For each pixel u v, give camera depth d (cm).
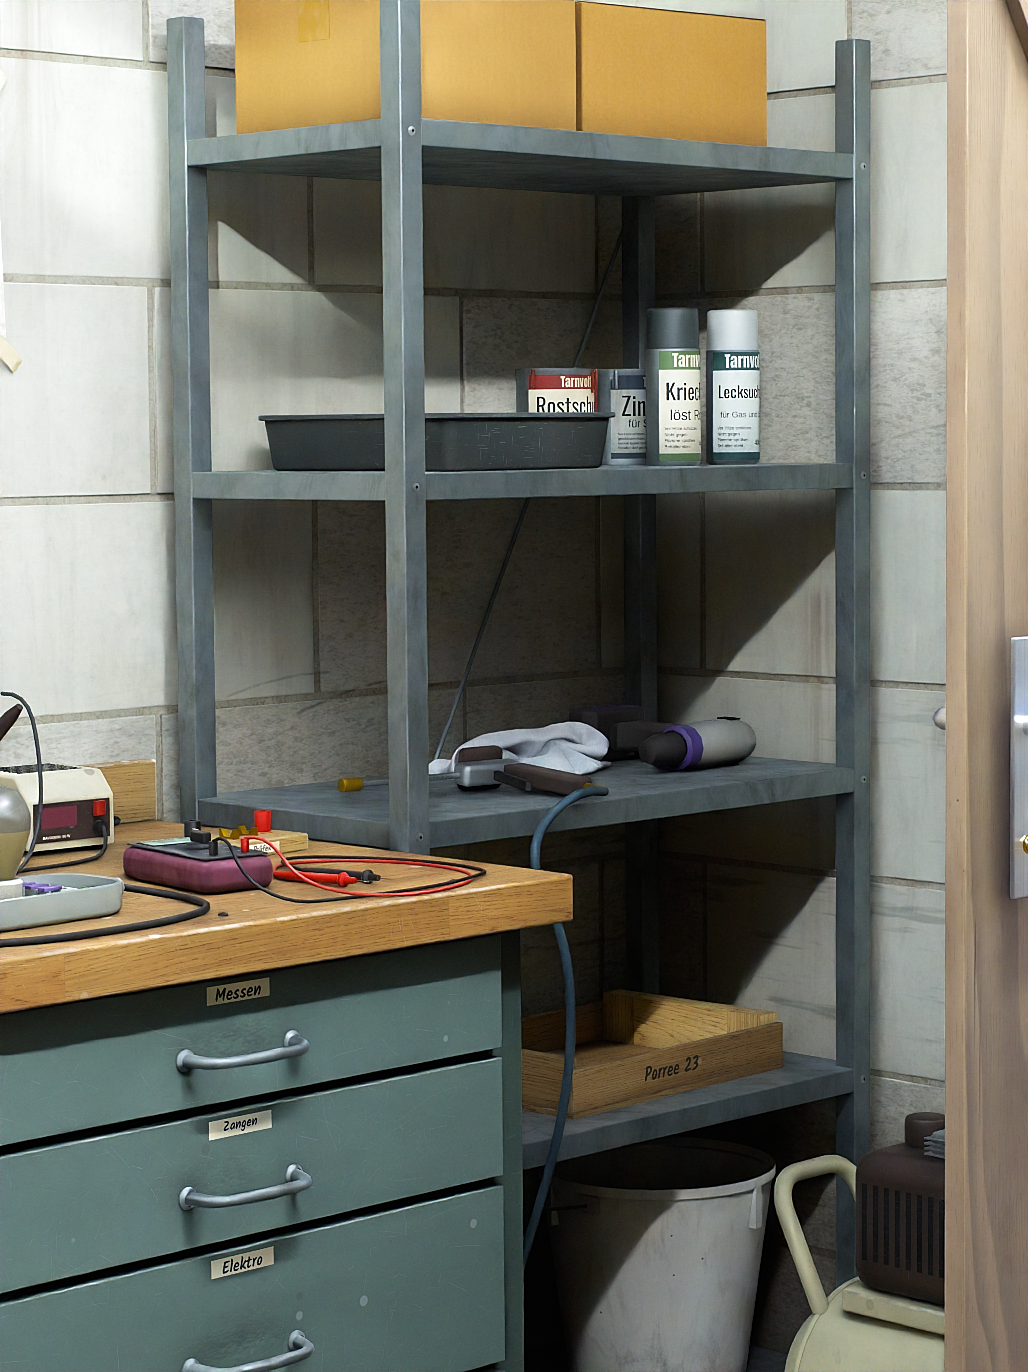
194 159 365.7
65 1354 283.8
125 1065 286.9
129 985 282.9
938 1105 402.6
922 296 396.4
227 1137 295.6
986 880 268.7
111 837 344.3
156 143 372.3
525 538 417.8
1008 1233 273.4
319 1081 303.3
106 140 367.2
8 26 356.8
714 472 378.5
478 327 409.5
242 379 382.7
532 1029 408.8
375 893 306.1
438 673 408.1
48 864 332.4
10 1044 277.9
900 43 396.4
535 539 419.1
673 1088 387.7
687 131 382.1
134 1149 288.1
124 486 371.4
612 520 429.1
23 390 360.7
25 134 359.3
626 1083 381.0
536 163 367.2
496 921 314.4
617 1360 396.9
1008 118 265.4
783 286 412.3
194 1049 292.4
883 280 400.6
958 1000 268.0
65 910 292.0
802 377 410.9
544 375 390.9
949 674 266.5
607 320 426.0
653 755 391.7
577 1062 404.1
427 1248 314.3
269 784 389.0
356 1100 306.7
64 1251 283.1
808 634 412.9
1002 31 264.3
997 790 269.1
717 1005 408.6
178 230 368.3
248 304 382.7
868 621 399.7
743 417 393.3
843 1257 405.7
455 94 354.9
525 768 373.8
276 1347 301.2
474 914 312.3
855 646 398.2
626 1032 416.4
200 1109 342.8
